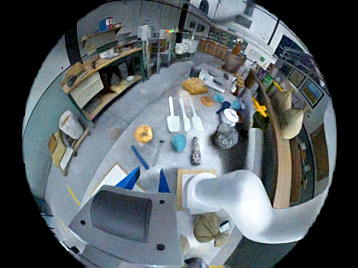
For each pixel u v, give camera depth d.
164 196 0.101
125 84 1.622
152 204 0.084
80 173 0.936
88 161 1.057
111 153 0.367
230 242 0.796
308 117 0.494
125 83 1.638
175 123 0.466
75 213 0.581
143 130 0.417
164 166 0.384
